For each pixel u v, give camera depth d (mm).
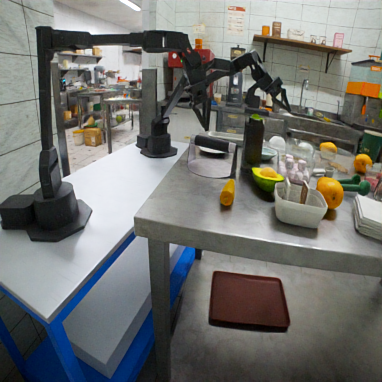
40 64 444
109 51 7586
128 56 9037
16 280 409
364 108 1849
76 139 4169
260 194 536
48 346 807
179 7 2290
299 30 1938
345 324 899
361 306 978
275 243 379
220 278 1172
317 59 2143
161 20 1960
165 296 521
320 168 747
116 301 935
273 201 508
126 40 484
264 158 772
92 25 6339
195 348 839
